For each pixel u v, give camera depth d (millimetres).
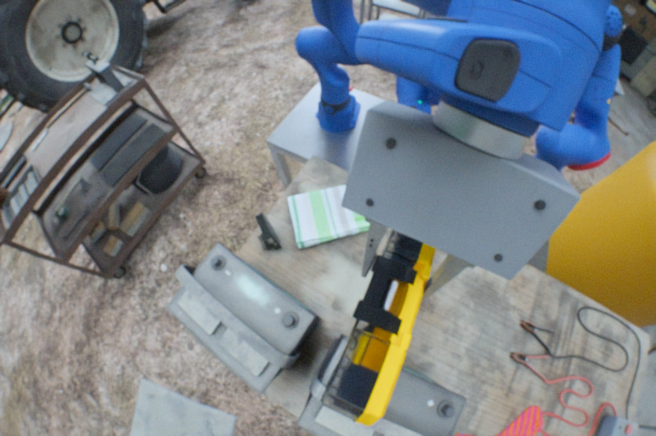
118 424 939
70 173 1152
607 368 475
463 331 577
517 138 113
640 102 2372
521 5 74
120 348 1153
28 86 1214
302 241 661
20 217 639
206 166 1735
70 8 1276
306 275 650
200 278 451
